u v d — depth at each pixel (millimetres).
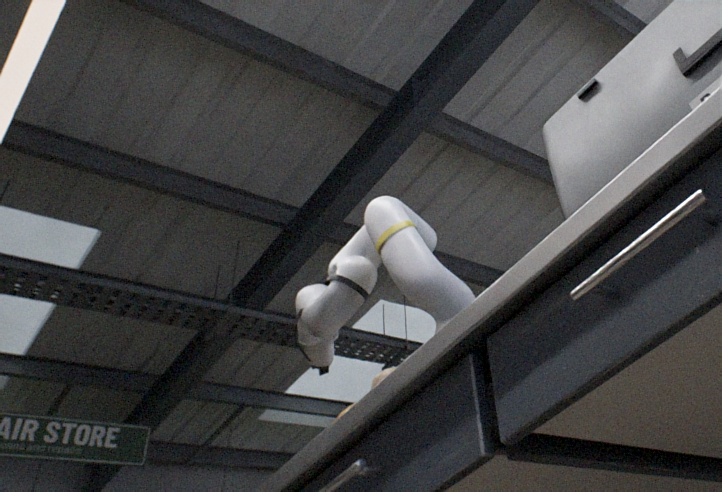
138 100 4368
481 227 6024
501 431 725
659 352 665
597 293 655
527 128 5267
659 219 665
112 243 5229
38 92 4180
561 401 677
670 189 668
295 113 4712
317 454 958
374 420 907
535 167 5475
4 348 6059
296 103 4643
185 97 4425
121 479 7466
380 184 5374
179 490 7768
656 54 860
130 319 5930
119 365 6381
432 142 5165
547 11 4529
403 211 1271
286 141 4876
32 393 6413
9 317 5781
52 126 4392
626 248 622
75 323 5824
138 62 4197
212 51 4226
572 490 909
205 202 4918
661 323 618
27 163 4563
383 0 4241
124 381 6429
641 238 612
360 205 5499
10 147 4244
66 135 4439
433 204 5673
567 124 942
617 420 766
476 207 5815
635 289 656
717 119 625
